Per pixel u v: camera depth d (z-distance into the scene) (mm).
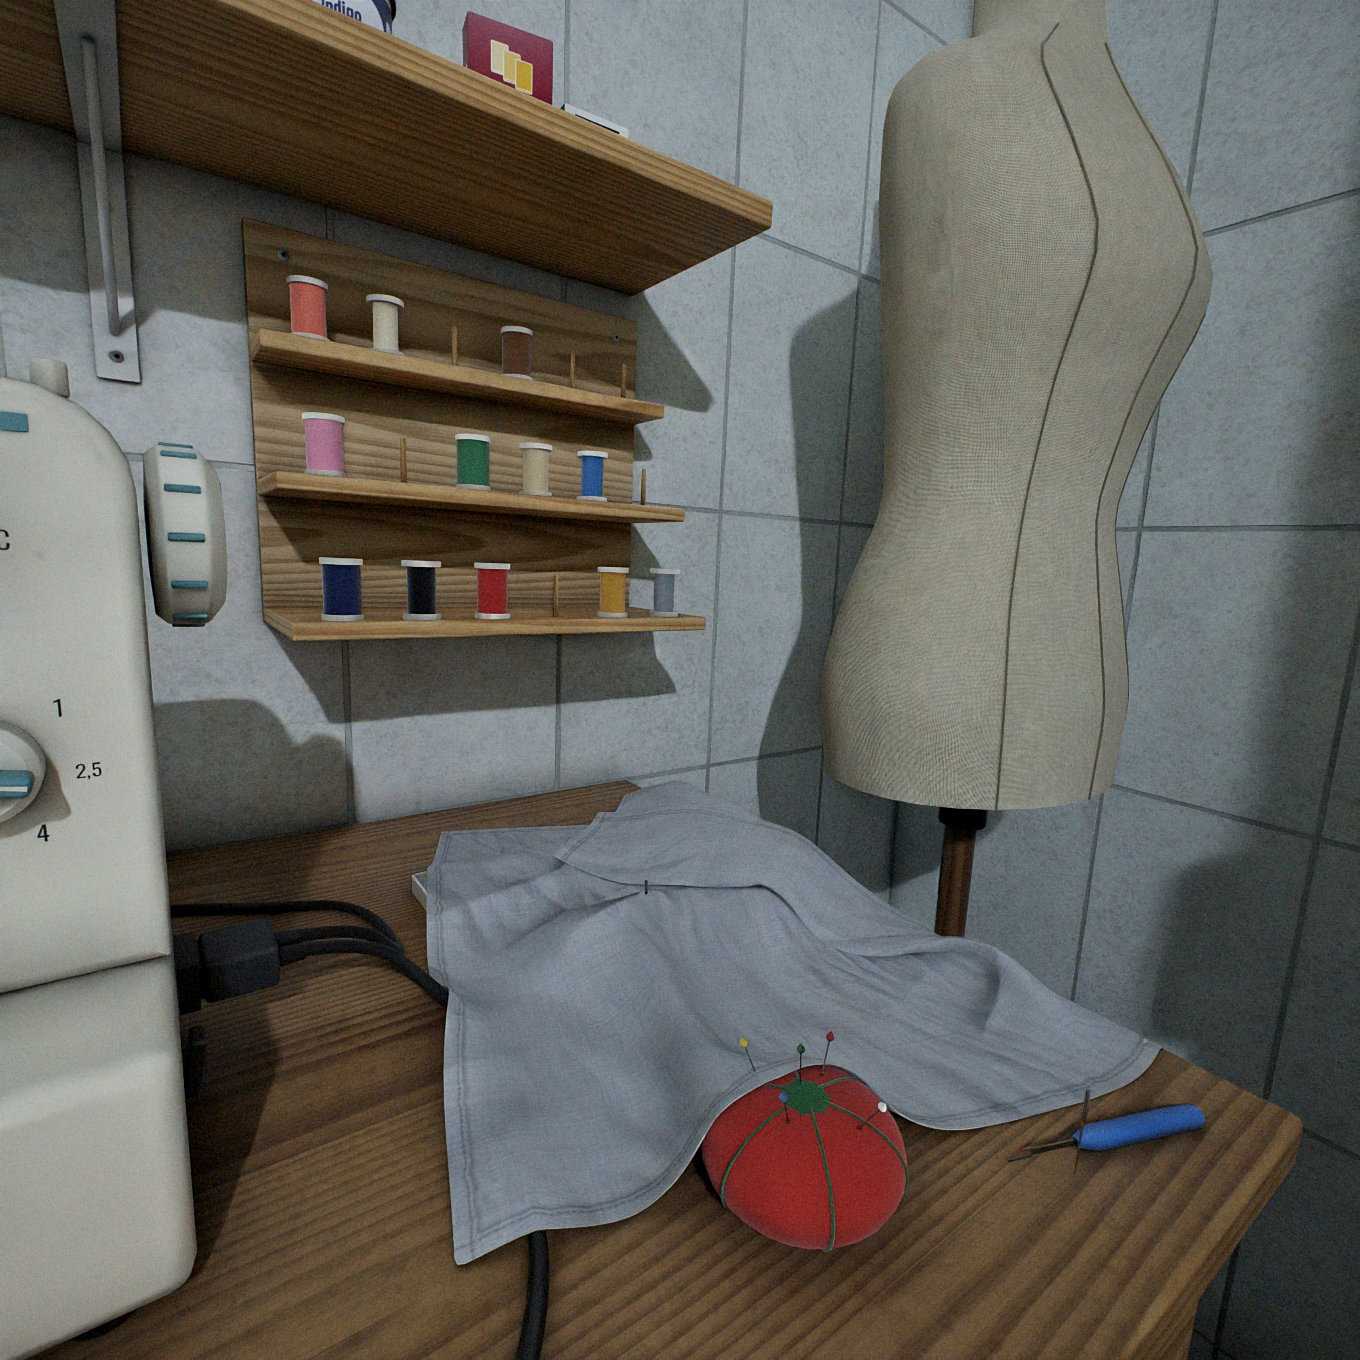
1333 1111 728
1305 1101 745
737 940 458
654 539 793
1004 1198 287
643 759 832
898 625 602
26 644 227
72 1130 204
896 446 634
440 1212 271
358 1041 363
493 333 647
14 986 239
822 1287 249
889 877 1151
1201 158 765
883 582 619
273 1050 354
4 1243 199
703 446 811
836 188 864
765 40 775
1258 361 737
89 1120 206
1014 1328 238
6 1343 202
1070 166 515
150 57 397
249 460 564
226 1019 375
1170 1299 252
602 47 674
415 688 667
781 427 873
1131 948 872
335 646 622
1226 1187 297
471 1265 251
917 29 899
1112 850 882
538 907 489
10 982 238
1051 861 943
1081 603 611
